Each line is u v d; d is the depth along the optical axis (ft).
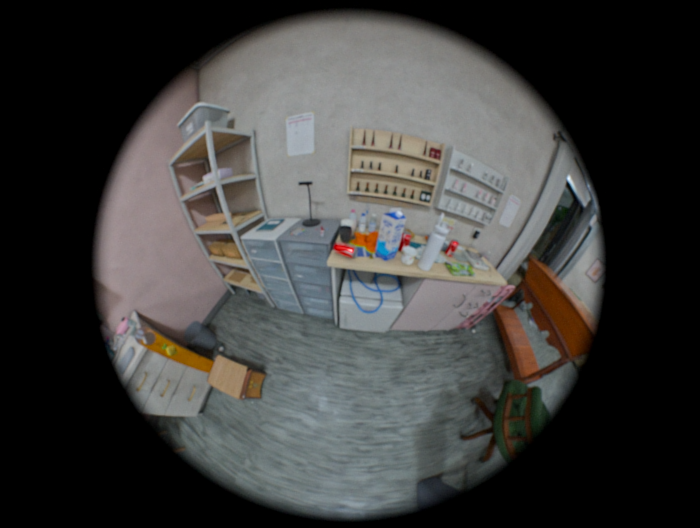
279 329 3.539
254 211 3.123
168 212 1.418
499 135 0.953
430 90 0.914
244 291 4.530
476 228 2.561
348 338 3.546
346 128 1.777
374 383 2.508
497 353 2.432
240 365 1.952
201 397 1.071
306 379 2.498
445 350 3.039
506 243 2.529
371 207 2.857
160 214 1.196
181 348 1.055
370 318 3.039
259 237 2.292
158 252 1.311
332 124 1.733
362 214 2.731
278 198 2.914
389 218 1.705
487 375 1.989
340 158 2.214
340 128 1.785
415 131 1.603
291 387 2.265
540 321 1.265
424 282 2.116
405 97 1.158
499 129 0.862
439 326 3.229
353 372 2.750
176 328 1.705
